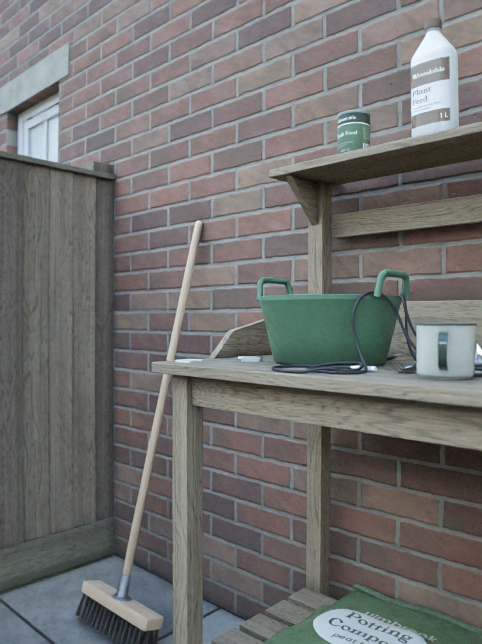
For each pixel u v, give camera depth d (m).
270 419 1.672
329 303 0.980
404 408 0.798
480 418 0.724
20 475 1.951
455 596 1.283
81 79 2.409
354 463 1.473
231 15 1.782
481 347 1.199
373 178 1.394
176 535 1.123
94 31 2.341
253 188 1.718
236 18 1.767
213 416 1.840
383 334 1.027
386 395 0.770
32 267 1.988
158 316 2.037
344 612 1.163
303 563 1.587
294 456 1.610
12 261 1.931
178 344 1.961
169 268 1.994
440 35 1.149
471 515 1.260
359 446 1.463
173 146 1.980
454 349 0.788
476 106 1.250
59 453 2.067
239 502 1.760
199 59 1.887
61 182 2.066
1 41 2.986
